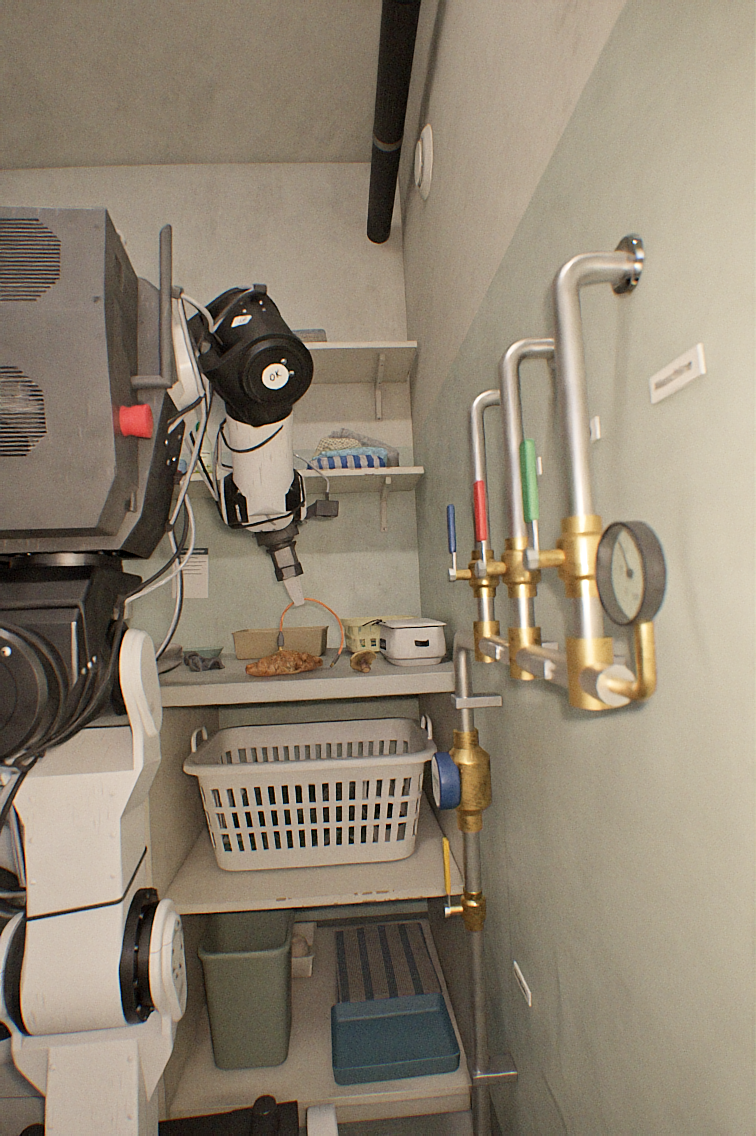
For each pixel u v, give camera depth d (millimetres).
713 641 358
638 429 438
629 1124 478
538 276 631
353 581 1695
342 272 1745
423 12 1221
